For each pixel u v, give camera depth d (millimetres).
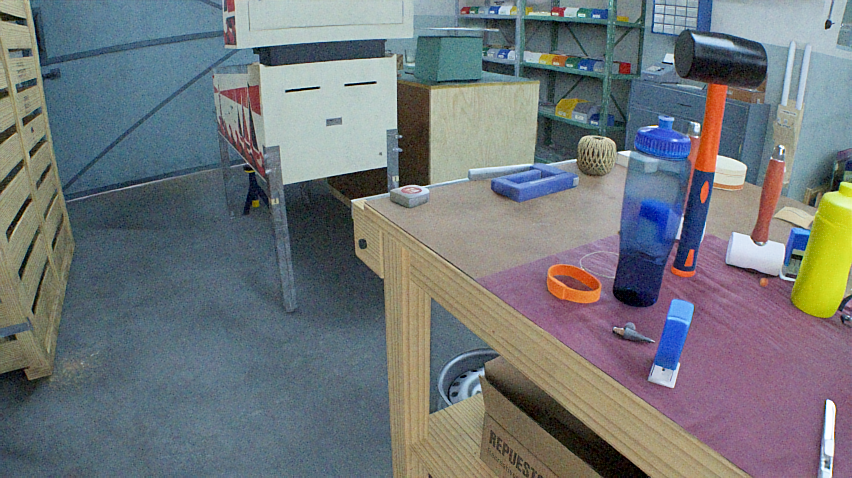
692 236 634
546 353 563
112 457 1315
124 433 1417
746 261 661
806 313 562
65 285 2253
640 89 3026
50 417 1426
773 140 2595
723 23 2667
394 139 2082
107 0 3111
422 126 2241
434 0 4668
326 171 1979
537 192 949
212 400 1607
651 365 489
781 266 633
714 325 550
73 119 3316
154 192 3640
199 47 3672
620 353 510
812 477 330
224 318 2075
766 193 623
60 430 1380
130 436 1409
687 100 2744
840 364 460
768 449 366
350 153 2005
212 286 2324
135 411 1517
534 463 909
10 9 1824
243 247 2725
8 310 1435
